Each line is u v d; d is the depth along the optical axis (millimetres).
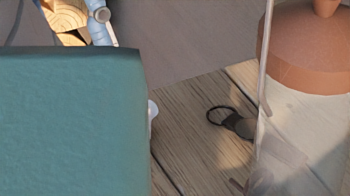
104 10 740
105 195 136
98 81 157
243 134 849
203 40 1743
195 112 881
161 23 1894
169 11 1848
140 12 1978
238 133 850
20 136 146
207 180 811
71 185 138
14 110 151
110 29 751
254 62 946
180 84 914
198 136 855
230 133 860
